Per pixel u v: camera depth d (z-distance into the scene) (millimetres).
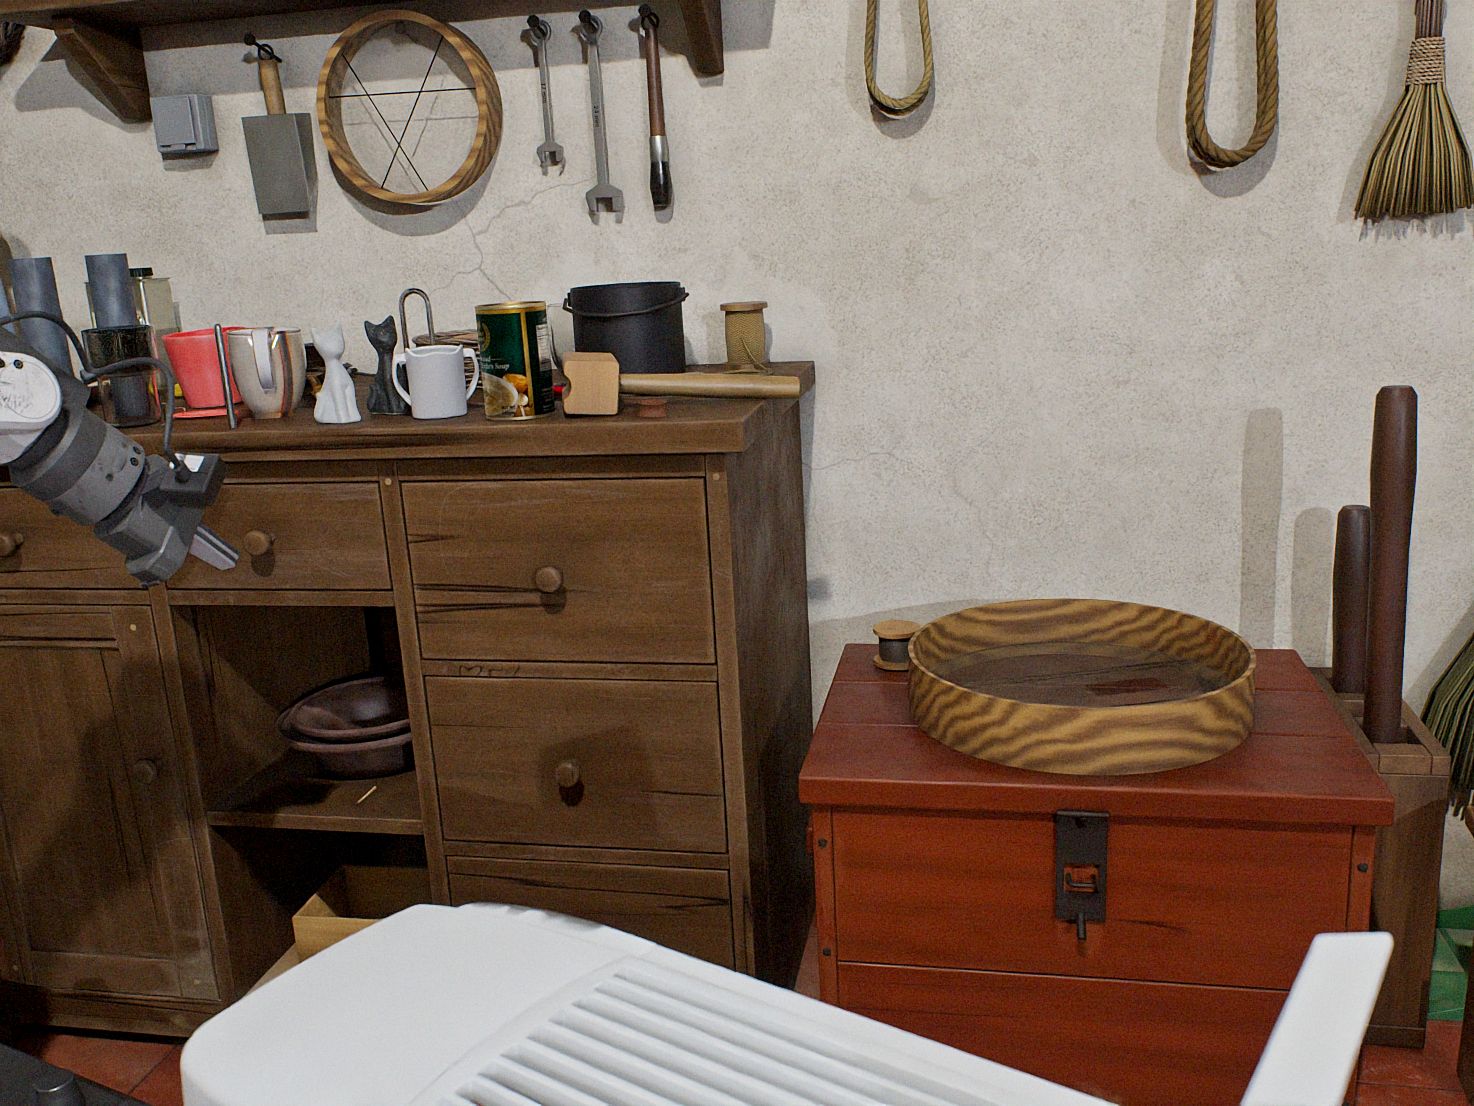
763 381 1457
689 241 1844
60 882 1707
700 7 1651
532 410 1411
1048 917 1386
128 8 1767
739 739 1446
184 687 1583
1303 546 1781
